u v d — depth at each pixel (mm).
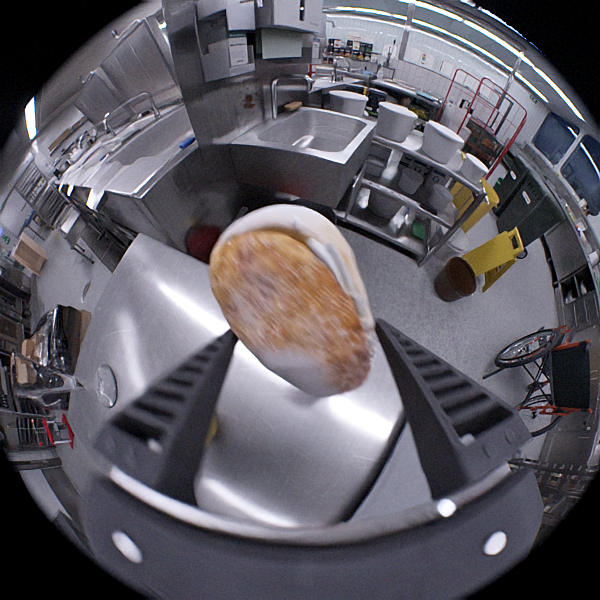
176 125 632
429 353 72
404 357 72
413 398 59
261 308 72
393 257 1285
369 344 103
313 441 188
